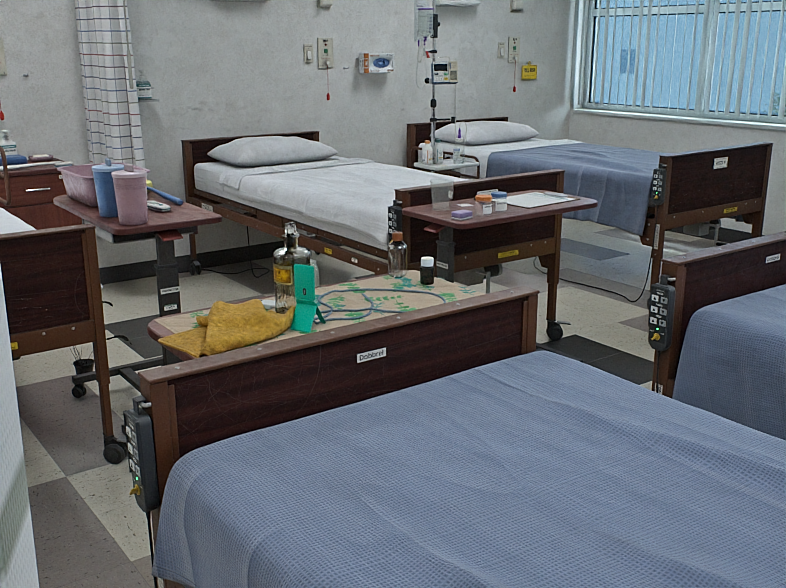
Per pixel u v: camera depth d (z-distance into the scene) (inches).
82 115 193.57
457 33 248.74
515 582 44.46
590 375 71.73
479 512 51.14
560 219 159.53
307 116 226.38
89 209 124.21
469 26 250.69
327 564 46.05
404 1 235.97
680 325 94.52
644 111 263.44
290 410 66.22
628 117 263.69
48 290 108.74
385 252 144.91
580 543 48.19
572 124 281.98
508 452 58.52
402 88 241.85
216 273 213.54
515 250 154.69
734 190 190.80
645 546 47.33
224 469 56.29
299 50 220.89
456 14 247.06
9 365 3.22
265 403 64.75
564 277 209.09
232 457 58.05
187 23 202.71
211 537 53.20
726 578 43.80
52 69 187.93
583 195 193.29
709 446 57.24
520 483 54.56
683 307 94.41
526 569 45.74
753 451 58.66
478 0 246.61
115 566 95.87
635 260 224.63
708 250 96.65
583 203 138.42
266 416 65.06
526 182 152.79
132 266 207.67
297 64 221.42
